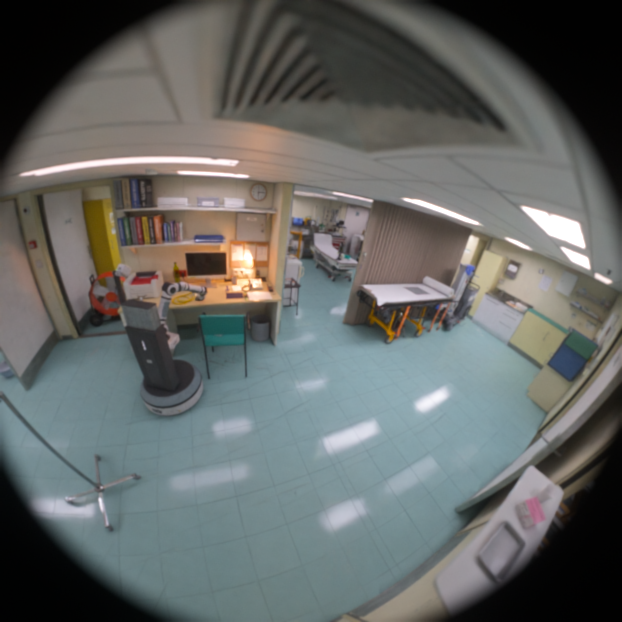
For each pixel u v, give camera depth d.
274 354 2.753
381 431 1.930
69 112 0.217
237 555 0.954
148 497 1.132
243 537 1.062
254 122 0.423
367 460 1.660
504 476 1.039
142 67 0.162
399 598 0.615
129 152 0.683
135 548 0.812
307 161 0.870
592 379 1.328
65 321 2.154
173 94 0.259
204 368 2.359
